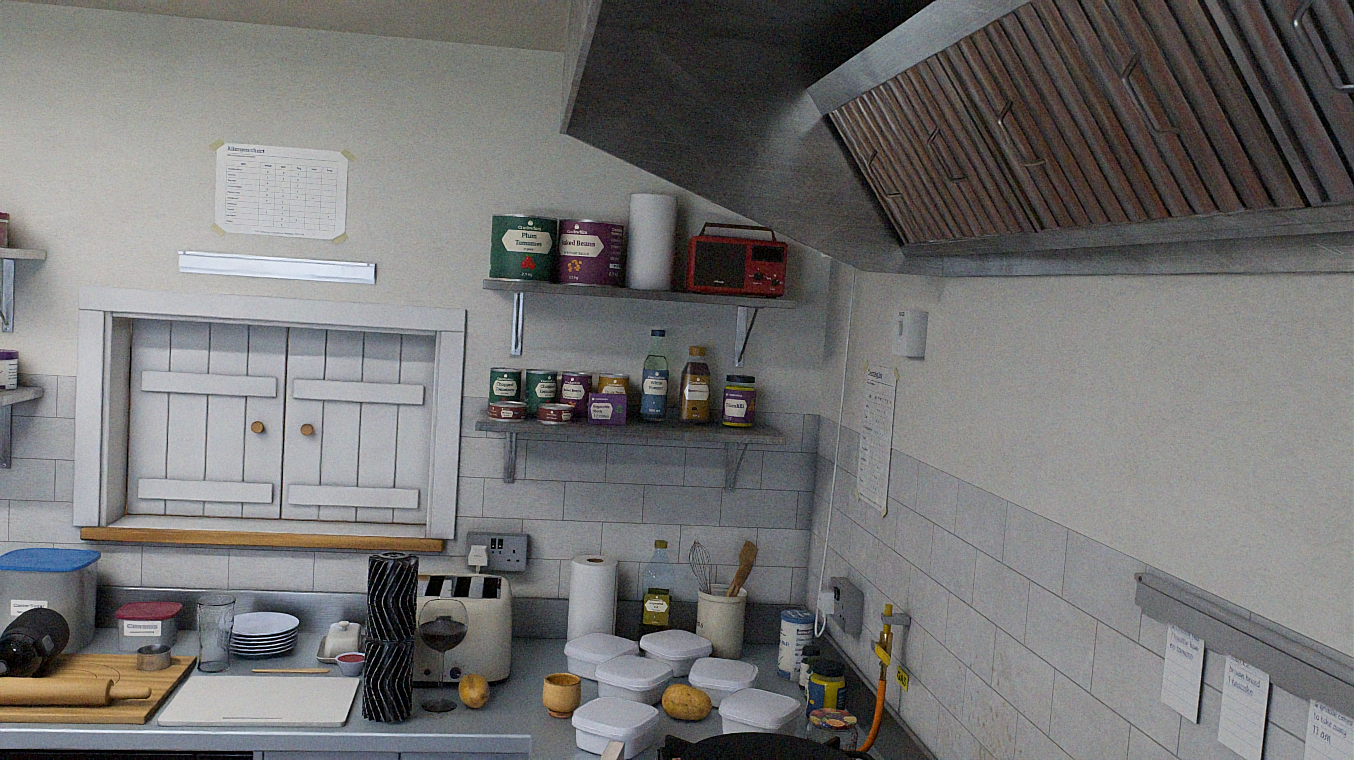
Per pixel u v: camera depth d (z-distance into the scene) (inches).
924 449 84.22
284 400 112.47
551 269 103.50
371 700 87.97
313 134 105.60
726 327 112.31
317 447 113.13
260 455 112.46
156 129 103.74
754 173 78.81
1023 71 51.25
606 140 77.28
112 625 106.37
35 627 91.35
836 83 72.71
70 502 105.46
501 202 108.39
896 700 87.24
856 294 103.65
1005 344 71.14
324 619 108.93
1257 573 45.98
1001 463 70.76
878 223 80.28
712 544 113.95
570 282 103.15
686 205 110.76
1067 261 62.53
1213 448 49.34
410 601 88.31
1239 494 47.40
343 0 92.86
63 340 104.22
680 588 113.89
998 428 71.48
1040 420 65.81
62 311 104.00
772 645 114.57
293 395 111.86
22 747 82.91
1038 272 65.99
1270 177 39.74
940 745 78.04
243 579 108.14
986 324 74.22
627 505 112.46
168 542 105.71
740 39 77.92
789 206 79.33
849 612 96.50
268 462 112.62
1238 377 47.89
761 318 112.70
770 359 113.17
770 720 87.43
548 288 100.23
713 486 113.45
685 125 77.90
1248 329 47.41
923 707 81.57
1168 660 51.50
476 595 98.60
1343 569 41.26
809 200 79.49
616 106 77.17
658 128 77.67
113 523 107.31
